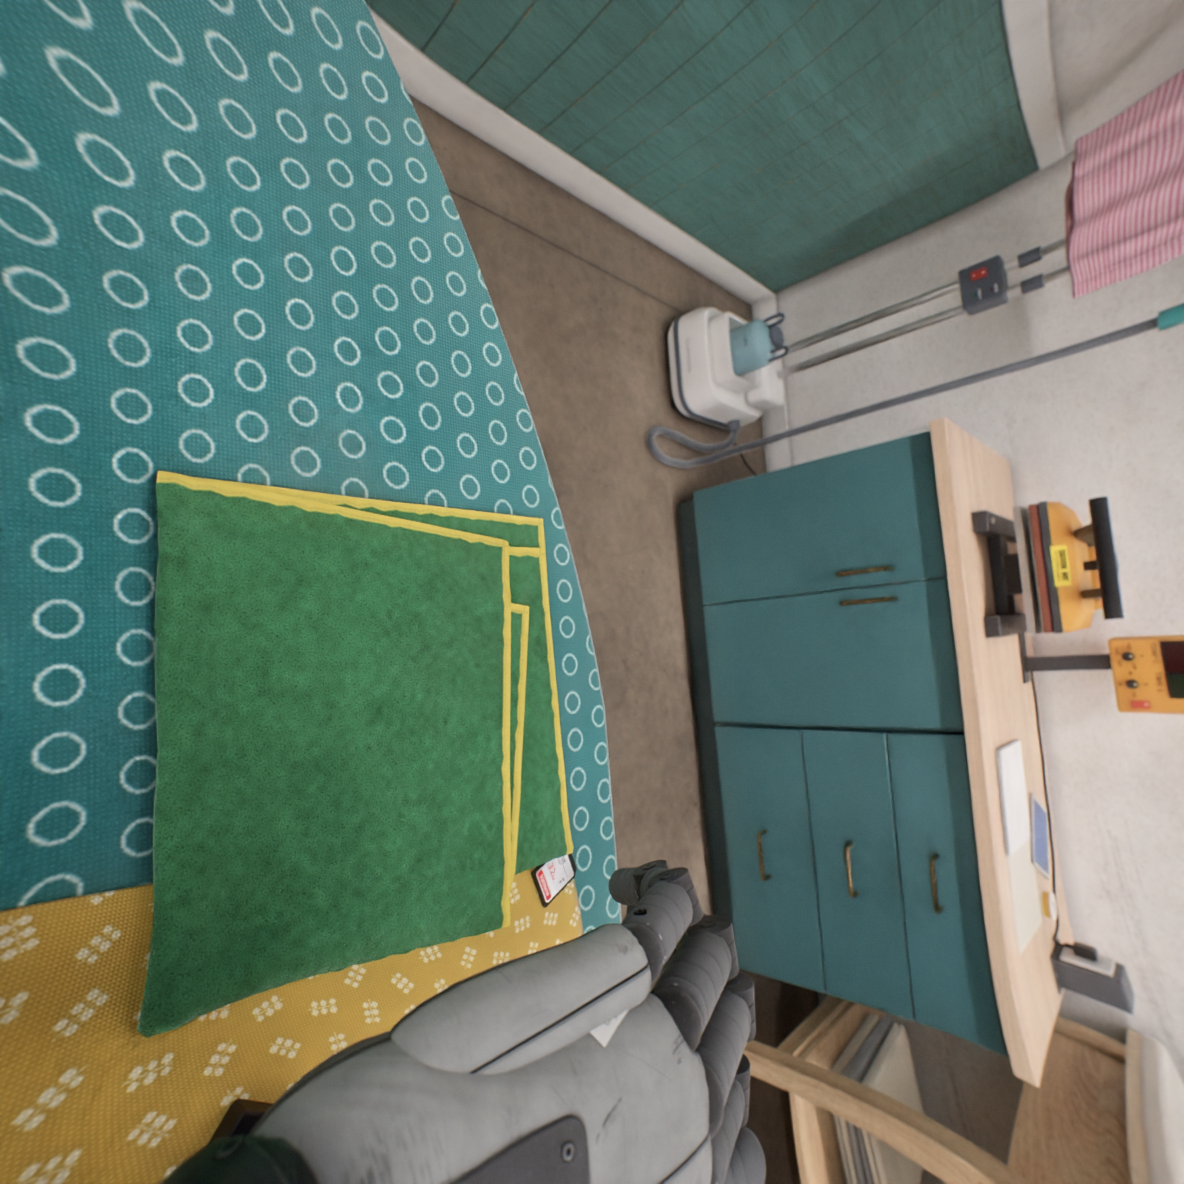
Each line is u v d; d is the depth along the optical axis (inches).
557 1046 5.85
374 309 13.96
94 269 10.42
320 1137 4.86
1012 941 58.21
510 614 15.34
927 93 65.10
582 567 69.41
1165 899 71.31
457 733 13.96
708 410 82.75
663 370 84.08
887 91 64.10
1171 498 70.25
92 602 9.89
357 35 14.39
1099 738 74.00
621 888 9.11
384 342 14.05
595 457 72.80
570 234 73.67
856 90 63.48
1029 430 78.55
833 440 94.88
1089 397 74.67
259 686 11.22
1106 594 53.22
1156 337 71.46
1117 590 52.92
